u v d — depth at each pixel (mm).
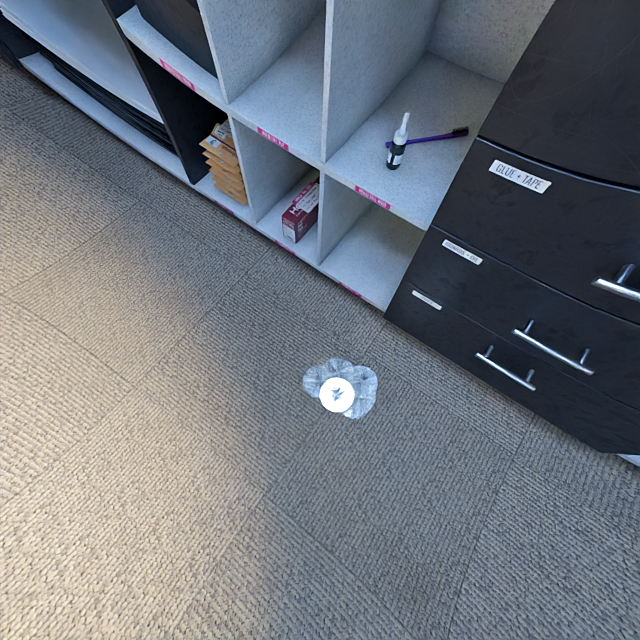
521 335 657
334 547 897
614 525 952
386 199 687
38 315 1109
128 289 1152
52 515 918
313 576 875
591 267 527
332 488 945
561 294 589
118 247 1210
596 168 438
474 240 604
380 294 1040
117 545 894
